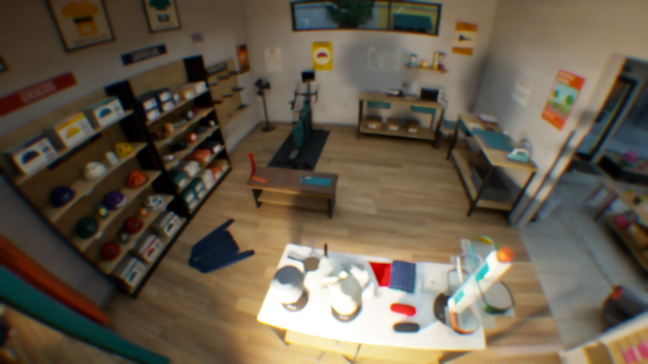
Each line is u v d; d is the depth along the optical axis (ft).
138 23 5.831
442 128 12.663
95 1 4.122
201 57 8.259
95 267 4.966
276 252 8.001
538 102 6.591
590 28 3.738
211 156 10.340
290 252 4.878
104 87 5.271
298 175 9.134
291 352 5.276
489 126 9.513
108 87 5.245
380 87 13.714
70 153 4.588
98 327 2.879
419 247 7.872
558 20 4.895
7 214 3.028
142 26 6.030
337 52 12.841
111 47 5.167
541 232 7.701
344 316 3.670
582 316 4.661
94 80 4.930
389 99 12.534
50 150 3.484
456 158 11.239
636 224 5.756
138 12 5.671
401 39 11.462
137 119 5.911
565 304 5.137
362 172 11.643
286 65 14.013
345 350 4.737
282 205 9.932
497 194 8.796
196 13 8.395
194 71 8.743
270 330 5.771
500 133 8.865
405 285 4.054
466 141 13.927
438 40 10.916
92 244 5.452
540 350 4.310
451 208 9.327
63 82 4.017
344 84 14.126
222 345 5.327
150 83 7.095
